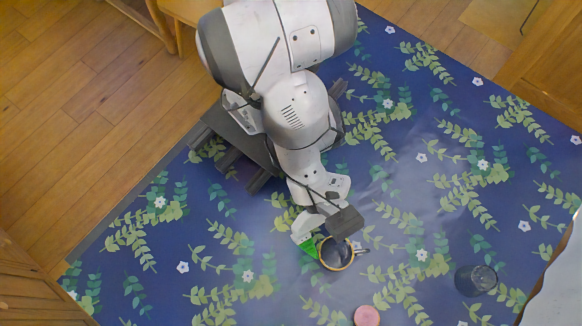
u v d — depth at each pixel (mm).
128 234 1059
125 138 2148
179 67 2303
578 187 1086
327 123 682
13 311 1296
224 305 992
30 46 2374
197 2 1884
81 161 2104
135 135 2153
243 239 1050
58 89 2264
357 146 1139
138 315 987
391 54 1249
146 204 1088
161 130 2161
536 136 1142
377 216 1066
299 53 497
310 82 544
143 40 2376
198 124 1175
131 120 2186
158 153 2113
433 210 1070
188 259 1033
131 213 1079
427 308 982
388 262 1023
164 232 1059
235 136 1116
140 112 2203
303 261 1027
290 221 1065
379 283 1005
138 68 2306
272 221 1066
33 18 2449
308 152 784
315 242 1044
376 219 1063
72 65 2321
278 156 804
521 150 1127
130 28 2409
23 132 2170
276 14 475
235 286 1008
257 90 536
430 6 2433
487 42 2333
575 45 1683
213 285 1009
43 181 2067
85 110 2213
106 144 2137
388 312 980
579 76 1778
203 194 1095
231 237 1052
